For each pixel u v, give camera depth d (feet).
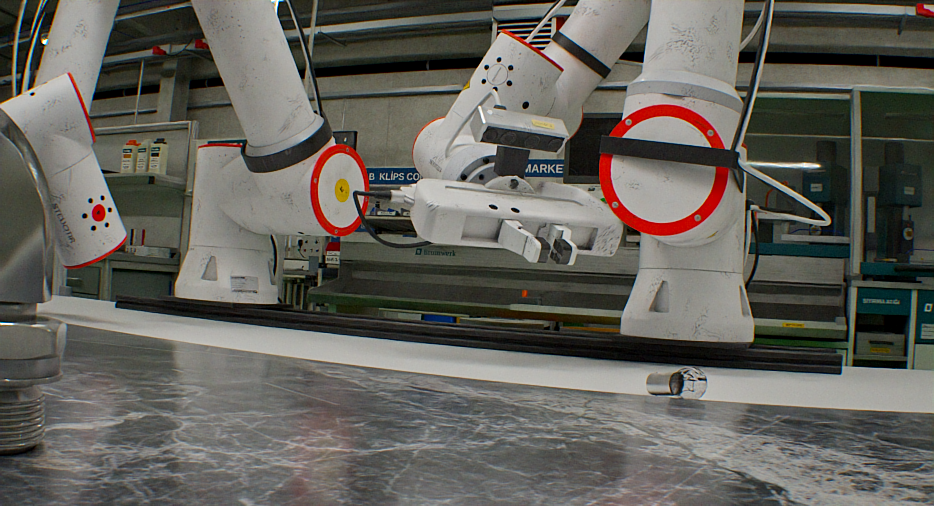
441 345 2.971
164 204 13.667
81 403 1.049
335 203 3.304
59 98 2.328
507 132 2.397
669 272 2.697
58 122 2.327
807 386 2.052
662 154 2.245
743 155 2.749
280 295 12.414
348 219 3.383
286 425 1.072
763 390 1.932
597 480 0.864
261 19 2.935
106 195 2.543
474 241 2.292
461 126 2.651
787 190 2.209
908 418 1.367
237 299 3.428
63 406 1.007
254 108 3.070
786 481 0.864
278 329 3.192
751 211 2.825
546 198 2.532
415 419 1.212
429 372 2.000
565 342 2.811
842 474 0.894
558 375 2.117
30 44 2.571
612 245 2.474
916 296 7.967
